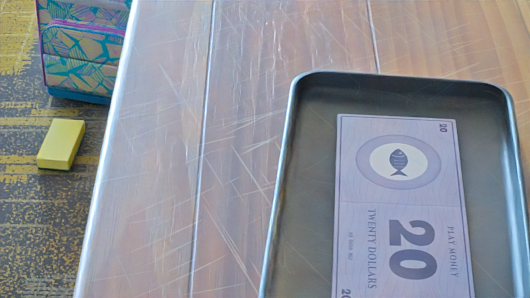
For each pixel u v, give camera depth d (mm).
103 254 434
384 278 416
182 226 448
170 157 485
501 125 498
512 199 454
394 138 488
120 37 2153
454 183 462
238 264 430
